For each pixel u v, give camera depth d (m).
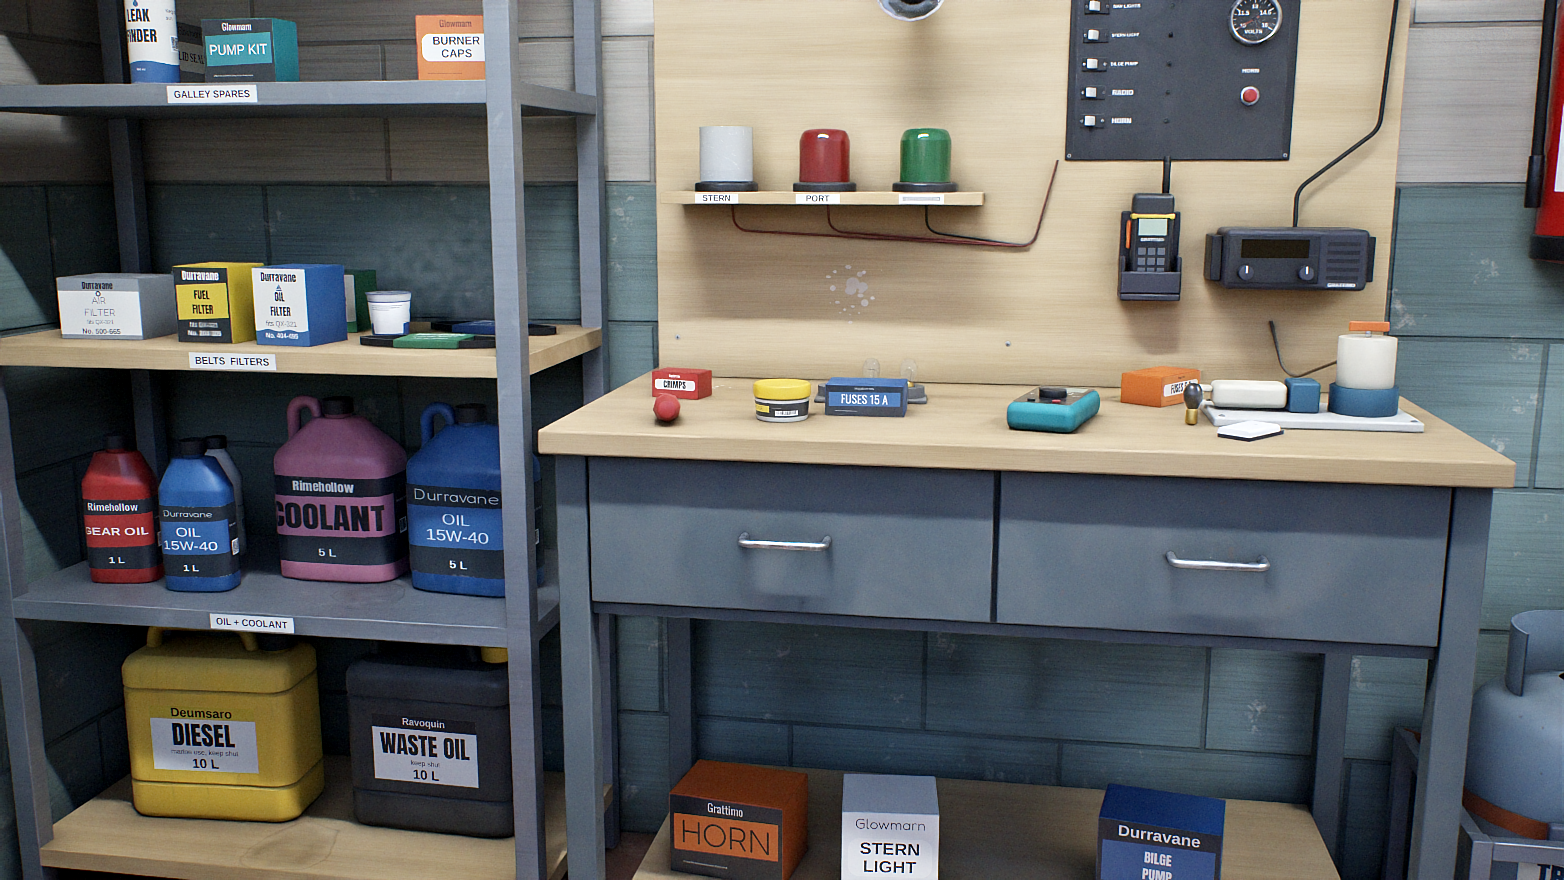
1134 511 1.565
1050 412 1.614
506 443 1.858
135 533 2.096
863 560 1.630
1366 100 1.841
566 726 1.739
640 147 2.191
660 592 1.682
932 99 1.936
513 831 2.145
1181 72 1.871
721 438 1.603
